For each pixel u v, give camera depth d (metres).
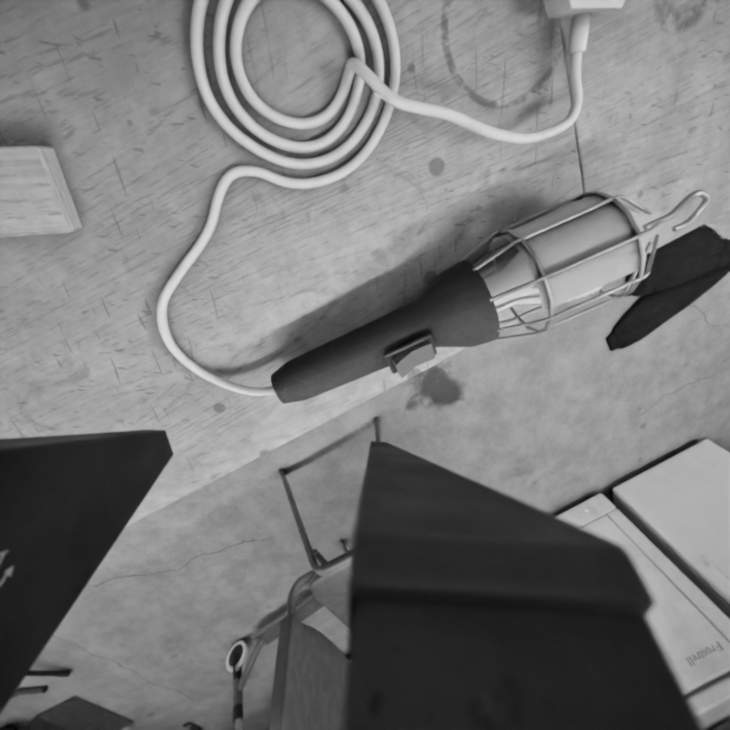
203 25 0.209
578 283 0.251
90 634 1.620
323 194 0.263
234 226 0.258
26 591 0.077
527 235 0.252
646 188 0.317
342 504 1.630
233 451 0.335
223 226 0.257
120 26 0.204
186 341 0.284
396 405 1.469
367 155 0.253
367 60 0.236
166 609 1.659
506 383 1.548
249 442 0.335
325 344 0.281
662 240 0.343
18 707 1.712
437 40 0.239
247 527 1.563
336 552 1.751
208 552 1.573
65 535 0.086
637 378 1.711
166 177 0.238
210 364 0.296
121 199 0.237
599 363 1.618
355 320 0.308
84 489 0.091
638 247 0.248
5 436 0.284
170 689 1.906
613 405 1.752
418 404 1.492
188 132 0.231
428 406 1.507
